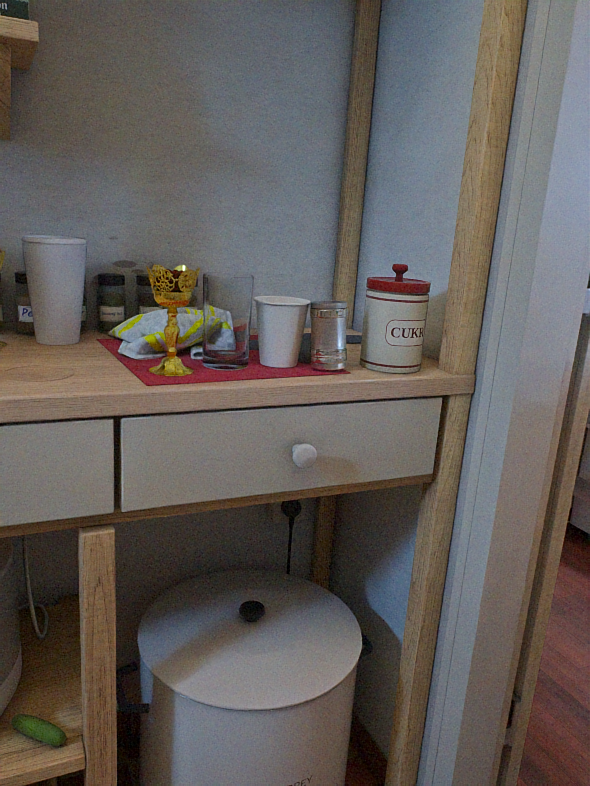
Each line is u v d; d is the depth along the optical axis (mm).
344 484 916
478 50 863
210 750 932
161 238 1108
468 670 1008
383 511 1218
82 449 748
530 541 984
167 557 1276
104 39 994
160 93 1046
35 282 930
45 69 972
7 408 699
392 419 919
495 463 929
